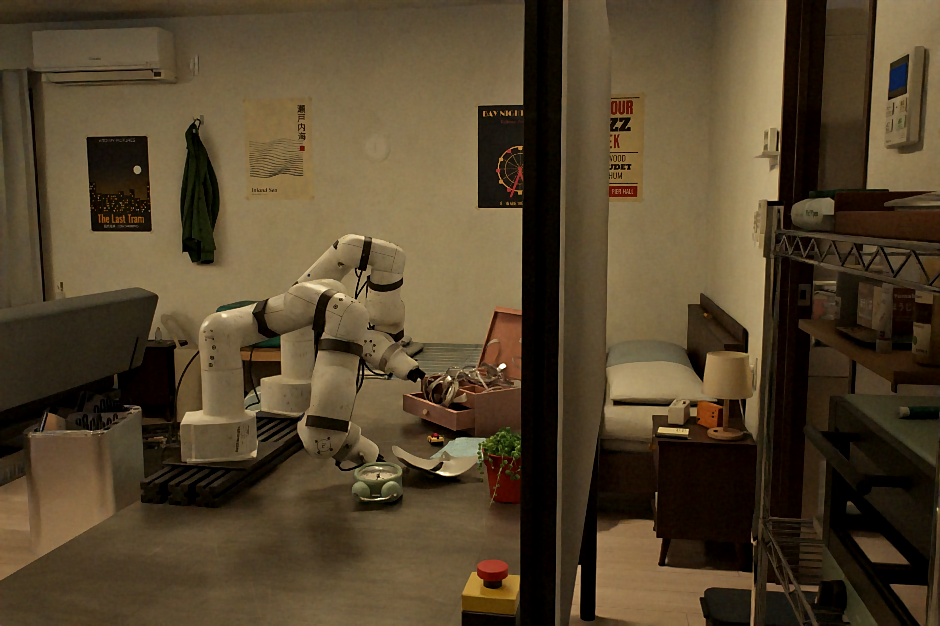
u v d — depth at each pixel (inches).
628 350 164.19
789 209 104.60
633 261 185.12
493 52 184.42
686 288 184.02
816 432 30.01
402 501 59.86
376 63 188.78
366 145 190.49
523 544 36.15
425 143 189.22
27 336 147.70
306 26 190.28
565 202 34.07
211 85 195.48
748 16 131.89
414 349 174.84
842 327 57.75
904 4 62.46
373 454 63.35
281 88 192.93
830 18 103.64
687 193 181.56
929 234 23.69
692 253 182.92
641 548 122.14
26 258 203.76
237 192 197.65
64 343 159.46
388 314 79.87
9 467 151.52
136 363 189.67
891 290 48.67
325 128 192.44
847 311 58.63
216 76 195.03
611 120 182.17
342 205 194.01
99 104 200.43
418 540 52.72
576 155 39.63
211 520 56.17
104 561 49.56
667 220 182.90
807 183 103.90
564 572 37.97
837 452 27.48
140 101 198.71
